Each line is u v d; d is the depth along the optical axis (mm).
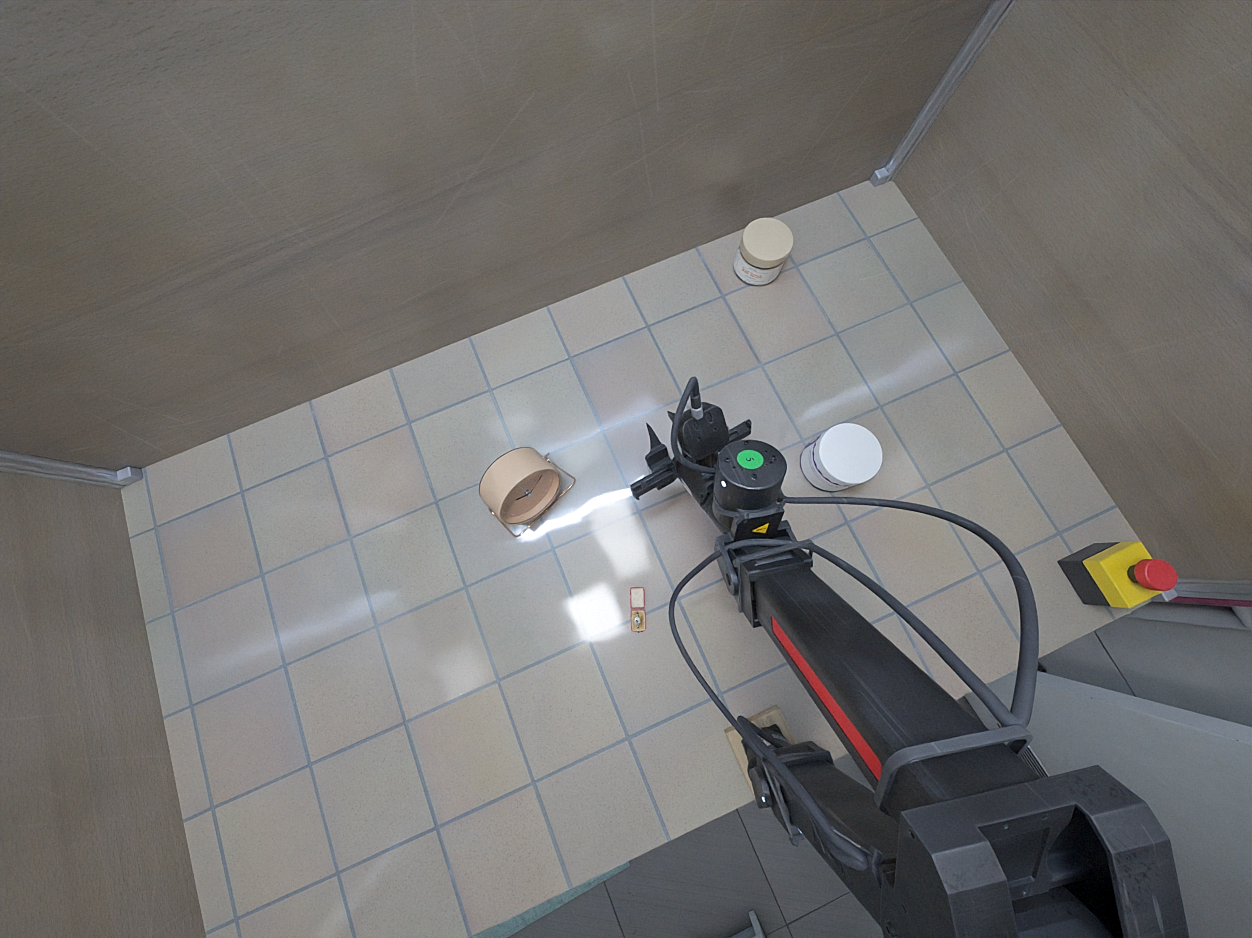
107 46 249
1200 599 654
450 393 621
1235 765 622
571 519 579
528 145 408
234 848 506
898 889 164
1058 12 433
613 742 522
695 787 510
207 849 506
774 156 552
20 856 385
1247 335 403
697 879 1125
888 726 188
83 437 511
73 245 332
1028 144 501
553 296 632
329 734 530
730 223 642
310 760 524
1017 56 477
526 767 518
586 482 589
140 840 469
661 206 553
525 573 566
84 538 536
